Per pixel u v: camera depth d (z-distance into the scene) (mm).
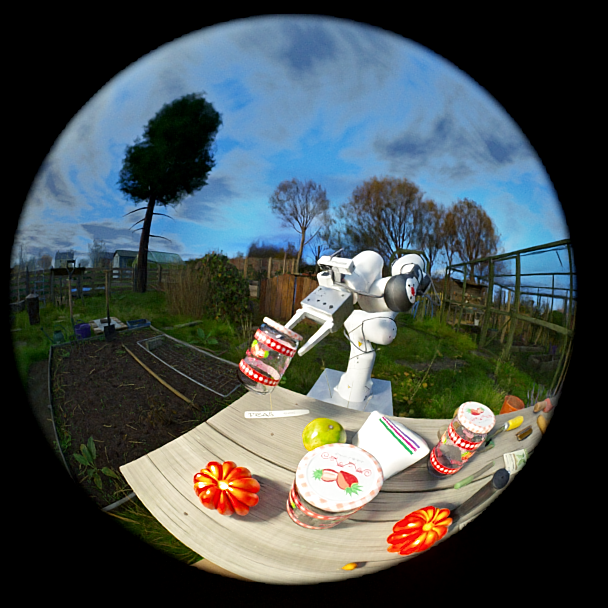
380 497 122
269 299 4038
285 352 307
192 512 77
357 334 687
